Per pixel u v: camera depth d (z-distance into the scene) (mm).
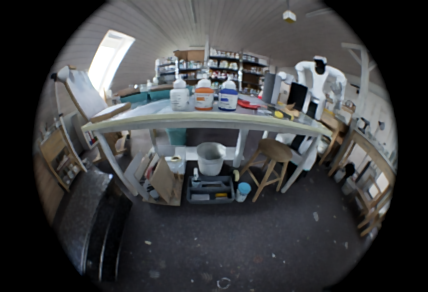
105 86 1384
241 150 1017
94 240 160
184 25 1312
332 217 499
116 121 297
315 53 1159
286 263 333
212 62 2053
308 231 494
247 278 305
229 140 1637
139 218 588
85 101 553
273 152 660
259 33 1464
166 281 250
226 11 810
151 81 3749
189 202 754
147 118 315
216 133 1803
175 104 330
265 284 236
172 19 962
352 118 669
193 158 1239
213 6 671
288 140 983
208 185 926
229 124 421
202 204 786
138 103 550
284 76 667
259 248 484
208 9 763
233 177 934
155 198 705
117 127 368
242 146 989
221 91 333
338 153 1018
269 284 227
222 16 995
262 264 377
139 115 303
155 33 1282
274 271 308
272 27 1018
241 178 1036
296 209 704
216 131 1866
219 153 1113
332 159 1197
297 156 863
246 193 729
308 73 2404
